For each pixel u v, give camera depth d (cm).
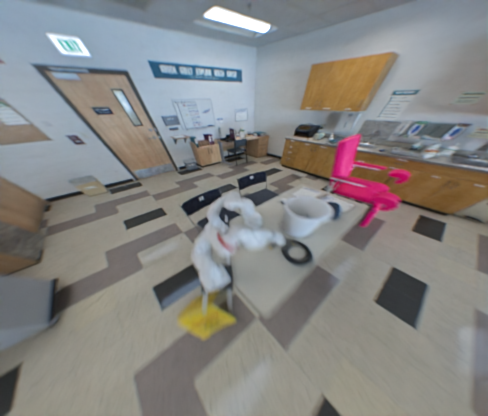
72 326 116.4
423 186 207.3
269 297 74.0
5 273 151.3
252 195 199.0
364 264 155.4
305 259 91.0
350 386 90.1
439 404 84.4
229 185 302.3
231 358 100.7
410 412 82.4
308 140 286.3
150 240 186.7
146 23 195.4
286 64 276.0
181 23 197.1
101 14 173.2
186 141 336.1
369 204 158.8
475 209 197.5
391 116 222.6
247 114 384.1
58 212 237.3
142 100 245.3
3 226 155.7
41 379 94.4
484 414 81.5
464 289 133.9
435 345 104.3
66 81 190.2
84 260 164.7
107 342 108.4
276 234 71.5
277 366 97.3
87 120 223.4
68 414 83.6
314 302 127.4
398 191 231.7
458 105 178.4
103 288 139.7
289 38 250.2
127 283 143.2
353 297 130.0
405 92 199.9
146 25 198.8
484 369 94.8
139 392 89.6
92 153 252.8
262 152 431.7
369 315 119.2
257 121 404.0
